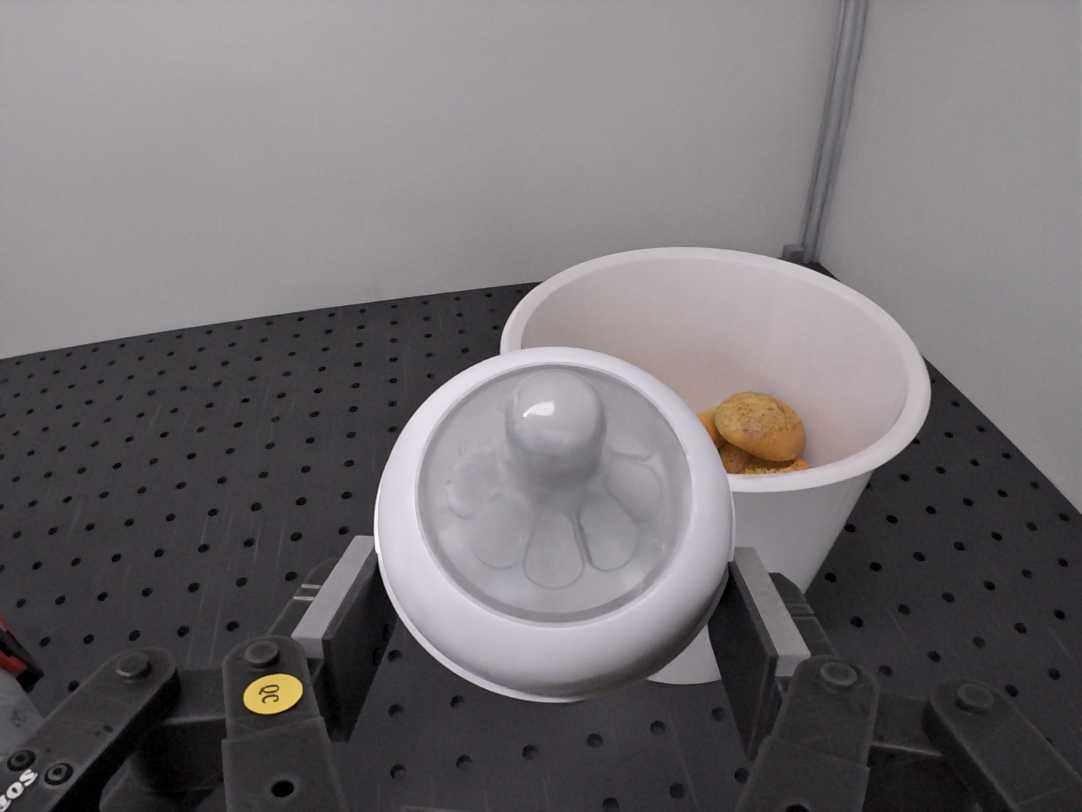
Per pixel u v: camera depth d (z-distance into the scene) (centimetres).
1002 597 53.4
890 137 83.2
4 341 93.2
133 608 56.5
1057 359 61.6
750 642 10.1
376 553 12.0
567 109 88.2
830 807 5.8
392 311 99.0
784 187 100.9
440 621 10.4
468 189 93.2
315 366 87.9
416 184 91.4
